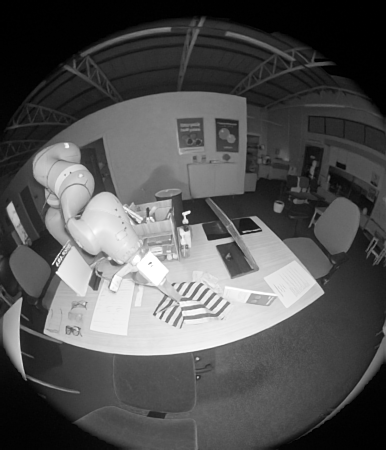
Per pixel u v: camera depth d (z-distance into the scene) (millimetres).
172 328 422
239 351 799
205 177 2797
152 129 2116
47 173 185
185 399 305
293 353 659
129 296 525
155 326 426
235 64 1474
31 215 2079
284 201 3156
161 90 3021
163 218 689
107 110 1492
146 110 1790
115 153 2223
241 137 2540
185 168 2854
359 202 1921
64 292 496
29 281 475
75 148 274
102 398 318
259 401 390
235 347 833
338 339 545
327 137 2354
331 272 622
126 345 350
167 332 408
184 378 403
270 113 4547
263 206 2870
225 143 2599
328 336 634
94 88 1322
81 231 216
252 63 1237
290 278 547
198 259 704
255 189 3950
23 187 1374
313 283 493
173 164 2737
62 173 209
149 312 473
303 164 4189
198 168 2637
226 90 3286
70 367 439
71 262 471
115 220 275
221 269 641
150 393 315
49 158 179
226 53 981
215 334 397
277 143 5238
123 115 1714
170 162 2692
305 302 430
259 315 434
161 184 2978
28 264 513
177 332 409
